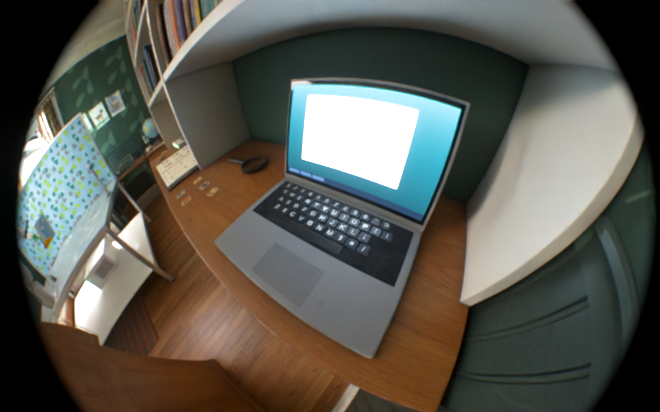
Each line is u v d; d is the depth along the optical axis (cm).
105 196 59.8
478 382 9.8
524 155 13.5
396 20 13.9
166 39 13.9
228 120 49.1
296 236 27.6
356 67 26.9
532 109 10.8
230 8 7.0
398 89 19.6
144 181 145.7
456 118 17.4
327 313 19.6
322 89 24.9
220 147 51.5
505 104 16.3
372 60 24.3
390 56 22.2
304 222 29.6
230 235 27.7
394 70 24.0
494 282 14.2
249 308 20.9
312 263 24.4
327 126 28.0
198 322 77.9
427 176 23.4
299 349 17.6
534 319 7.9
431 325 18.8
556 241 6.8
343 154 29.0
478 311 18.7
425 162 22.6
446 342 16.8
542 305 7.7
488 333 13.9
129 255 81.0
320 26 19.2
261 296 22.3
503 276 12.9
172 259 107.6
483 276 17.2
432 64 19.6
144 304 75.0
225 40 15.7
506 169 18.3
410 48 19.3
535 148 11.0
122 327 53.9
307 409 52.1
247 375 61.7
